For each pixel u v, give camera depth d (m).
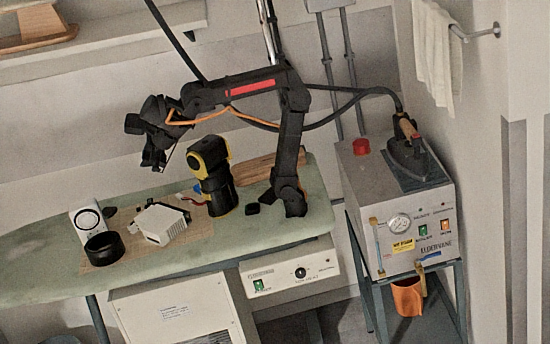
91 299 1.834
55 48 1.681
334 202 2.385
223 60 2.037
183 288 1.738
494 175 1.497
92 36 1.730
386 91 1.811
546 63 1.277
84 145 2.057
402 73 2.211
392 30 2.134
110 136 2.064
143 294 1.714
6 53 1.689
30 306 2.298
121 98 2.013
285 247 1.747
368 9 2.080
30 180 2.071
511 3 1.194
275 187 1.636
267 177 1.896
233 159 2.219
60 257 1.695
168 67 2.003
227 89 1.472
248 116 1.542
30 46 1.697
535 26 1.231
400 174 1.815
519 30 1.226
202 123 2.123
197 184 1.889
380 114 2.281
